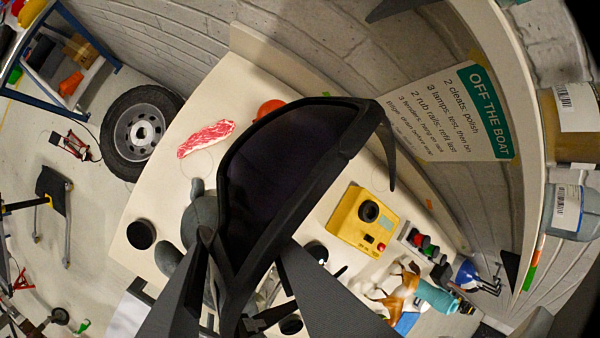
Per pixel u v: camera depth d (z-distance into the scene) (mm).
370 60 237
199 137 380
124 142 1011
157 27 413
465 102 169
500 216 266
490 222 320
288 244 55
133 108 964
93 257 1088
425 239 451
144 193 372
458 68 138
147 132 1035
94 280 1090
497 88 108
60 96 752
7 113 646
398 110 295
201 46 449
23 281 765
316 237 462
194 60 561
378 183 491
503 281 488
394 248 527
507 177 185
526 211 59
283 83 417
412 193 522
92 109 1015
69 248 1022
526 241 71
